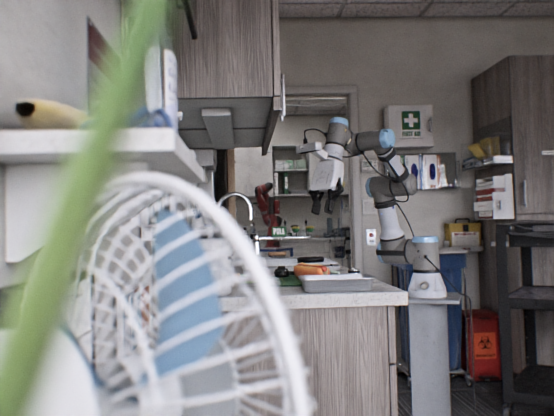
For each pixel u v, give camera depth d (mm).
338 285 1436
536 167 3562
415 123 3998
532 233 2807
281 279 1776
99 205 61
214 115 1530
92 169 61
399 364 3946
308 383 1391
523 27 4222
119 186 348
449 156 4152
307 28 4138
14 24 567
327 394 1392
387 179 1932
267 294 255
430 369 1870
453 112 4167
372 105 4139
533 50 4218
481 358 3747
